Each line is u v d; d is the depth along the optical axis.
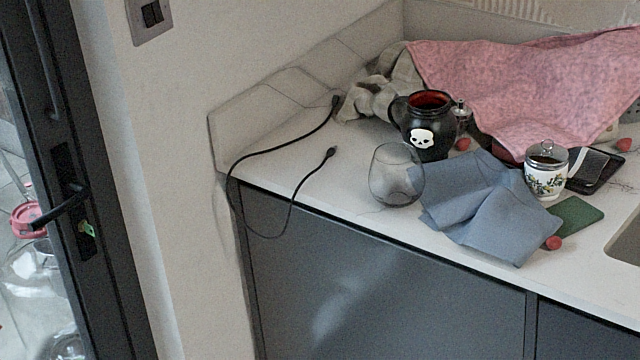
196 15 1.619
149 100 1.590
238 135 1.755
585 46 1.718
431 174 1.643
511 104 1.762
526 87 1.781
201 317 1.878
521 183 1.523
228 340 1.974
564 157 1.512
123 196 1.710
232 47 1.716
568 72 1.709
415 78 1.892
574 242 1.462
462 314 1.563
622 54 1.662
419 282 1.591
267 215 1.771
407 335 1.683
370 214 1.572
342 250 1.680
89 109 1.608
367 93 1.796
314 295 1.804
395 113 1.771
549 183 1.521
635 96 1.671
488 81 1.841
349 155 1.731
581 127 1.670
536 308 1.446
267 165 1.728
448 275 1.537
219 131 1.709
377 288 1.671
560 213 1.513
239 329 1.993
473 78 1.846
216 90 1.716
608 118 1.654
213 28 1.662
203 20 1.636
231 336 1.978
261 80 1.809
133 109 1.567
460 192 1.580
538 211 1.484
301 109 1.888
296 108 1.873
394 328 1.697
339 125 1.825
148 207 1.673
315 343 1.884
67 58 1.540
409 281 1.606
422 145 1.629
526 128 1.675
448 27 2.022
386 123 1.816
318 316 1.830
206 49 1.664
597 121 1.651
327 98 1.920
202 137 1.723
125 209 1.729
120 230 1.752
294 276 1.814
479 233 1.451
